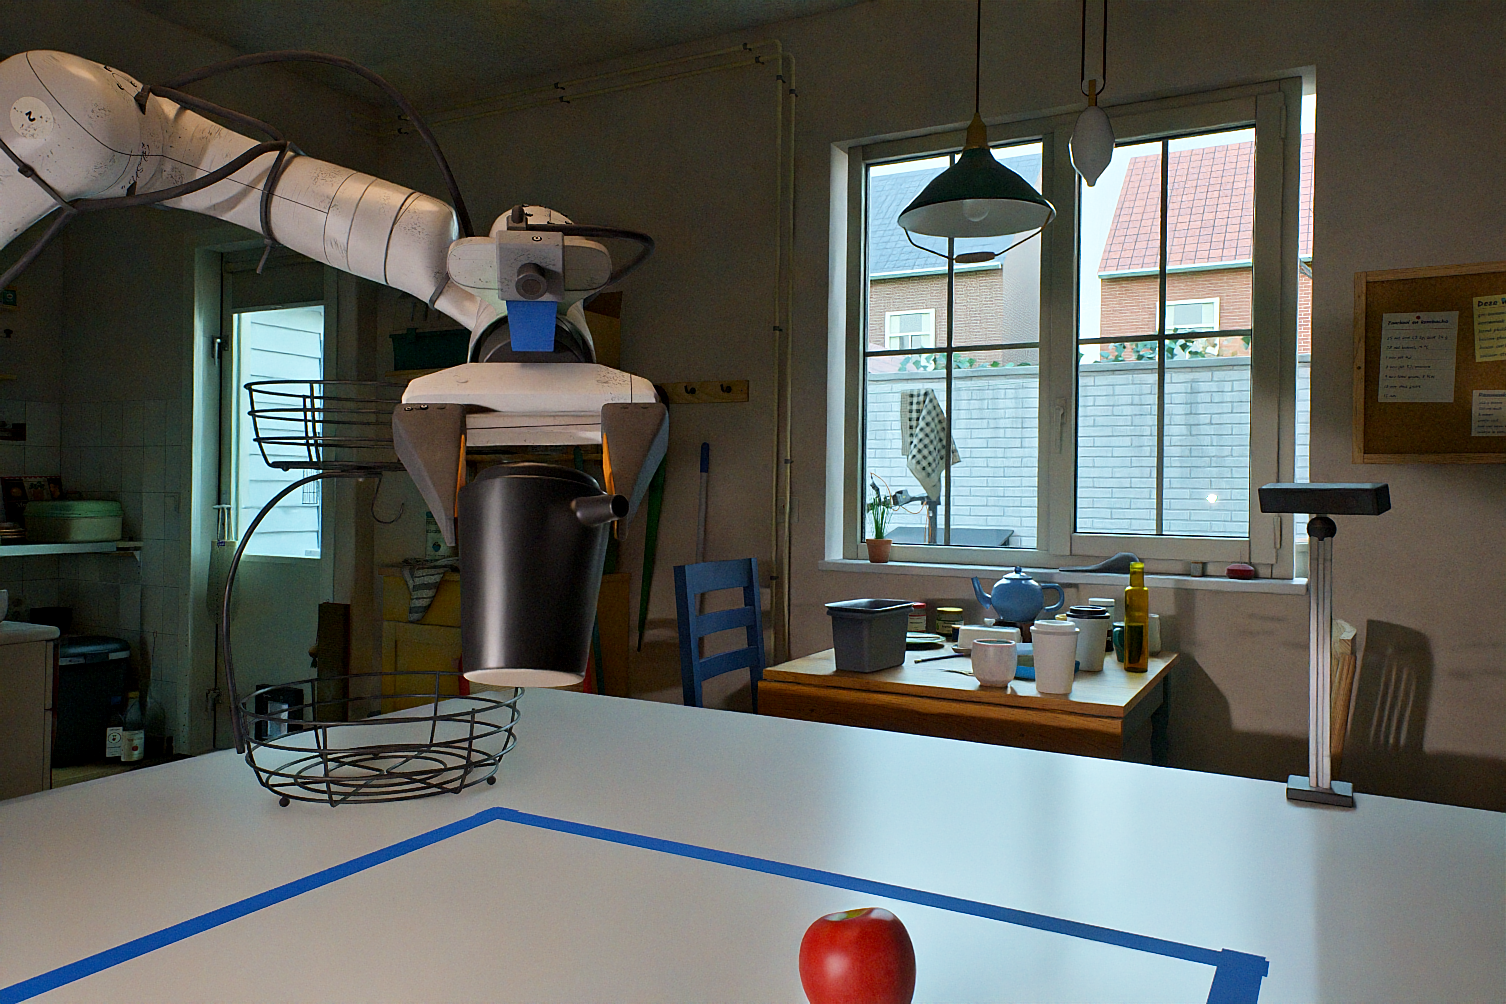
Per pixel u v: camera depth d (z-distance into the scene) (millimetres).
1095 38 2926
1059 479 2990
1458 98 2540
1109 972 714
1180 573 2861
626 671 3600
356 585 4124
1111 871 905
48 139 702
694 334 3516
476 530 447
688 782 1159
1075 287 2995
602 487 3684
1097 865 919
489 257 606
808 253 3324
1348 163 2642
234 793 1104
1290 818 1065
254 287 4563
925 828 1011
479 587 441
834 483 3344
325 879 864
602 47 3592
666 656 3555
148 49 3405
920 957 731
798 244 3341
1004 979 701
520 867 894
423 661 3601
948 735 2123
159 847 939
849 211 3320
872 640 2301
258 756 1254
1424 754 2557
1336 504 1122
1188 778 1208
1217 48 2783
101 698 4475
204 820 1015
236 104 3670
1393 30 2603
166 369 4648
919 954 736
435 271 758
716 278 3479
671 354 3557
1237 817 1065
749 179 3425
